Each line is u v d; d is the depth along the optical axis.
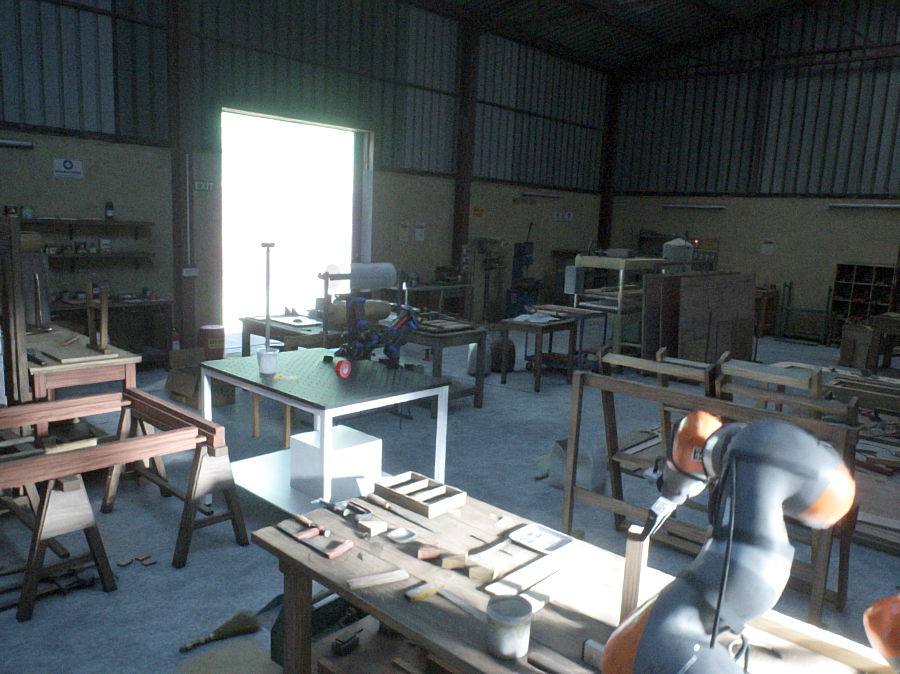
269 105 8.892
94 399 4.068
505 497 4.744
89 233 7.548
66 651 2.906
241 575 3.573
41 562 3.113
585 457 4.782
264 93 8.928
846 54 11.833
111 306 7.281
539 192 13.310
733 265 13.321
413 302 11.285
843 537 3.308
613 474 4.135
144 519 4.156
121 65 7.629
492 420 6.557
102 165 7.543
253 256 16.065
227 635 3.041
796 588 3.611
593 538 4.186
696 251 13.759
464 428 6.265
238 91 8.667
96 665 2.827
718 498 1.201
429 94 11.009
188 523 3.615
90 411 4.049
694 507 3.949
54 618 3.131
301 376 3.999
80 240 7.492
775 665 1.787
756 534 1.147
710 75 13.211
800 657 1.826
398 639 2.688
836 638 1.840
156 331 8.249
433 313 9.402
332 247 17.666
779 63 12.389
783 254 12.702
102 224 7.429
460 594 2.055
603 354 3.841
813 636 1.849
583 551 2.329
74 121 7.373
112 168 7.622
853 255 11.948
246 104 8.660
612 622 1.947
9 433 3.669
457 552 2.312
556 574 2.167
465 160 11.393
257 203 15.940
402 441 5.822
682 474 1.644
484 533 2.462
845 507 1.211
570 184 14.239
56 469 3.106
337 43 9.654
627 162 14.701
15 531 3.930
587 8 11.373
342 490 3.961
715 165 13.476
